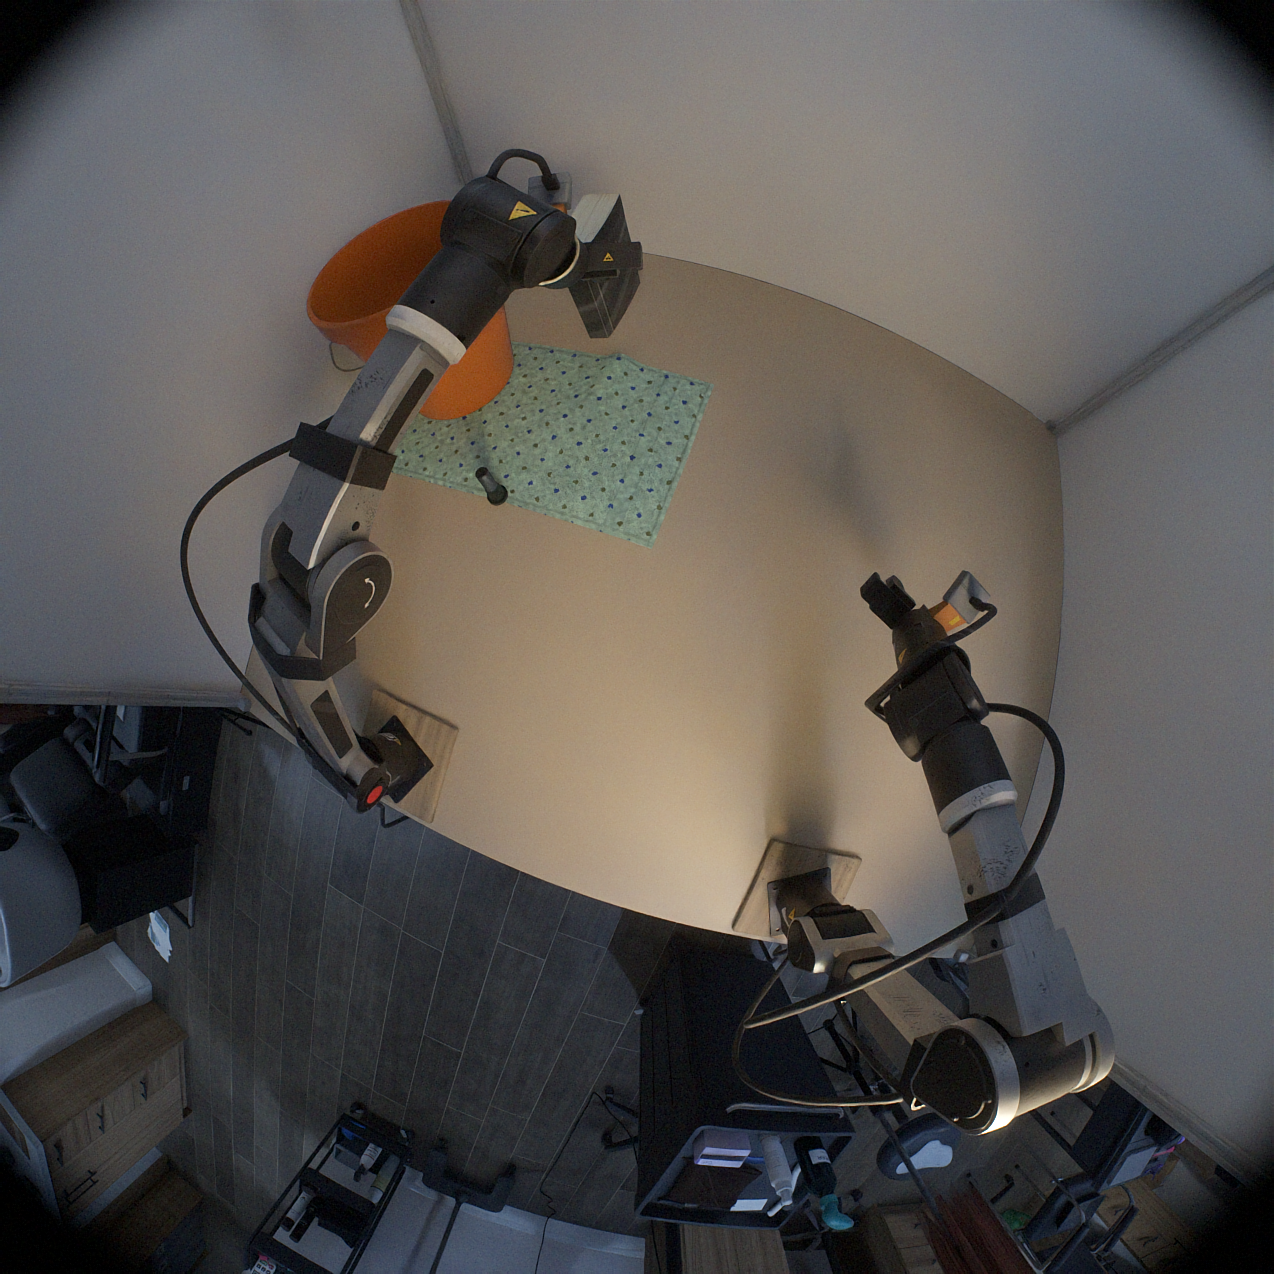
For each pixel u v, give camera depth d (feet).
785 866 1.675
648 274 2.197
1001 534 1.946
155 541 1.101
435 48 0.916
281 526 0.731
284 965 4.071
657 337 2.104
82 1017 2.329
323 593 0.706
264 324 1.213
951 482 1.987
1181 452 1.077
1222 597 0.856
